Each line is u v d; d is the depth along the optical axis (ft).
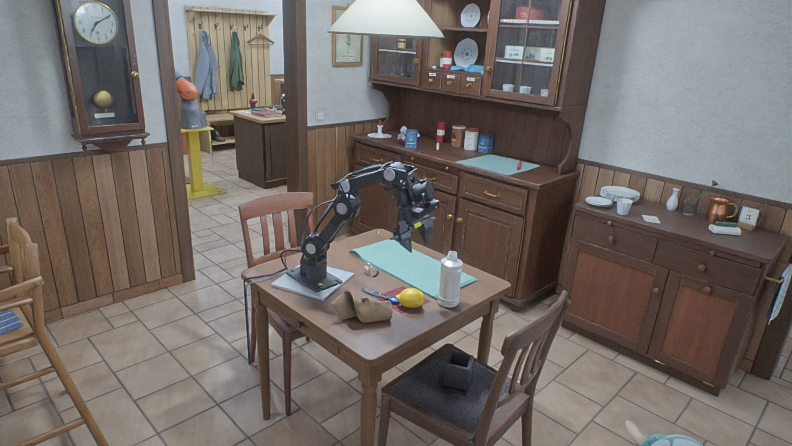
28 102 8.583
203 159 21.782
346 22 5.354
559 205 10.744
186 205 11.021
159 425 7.457
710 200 8.933
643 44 9.448
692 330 8.550
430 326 5.783
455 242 11.570
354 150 13.487
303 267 6.517
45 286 9.551
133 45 8.989
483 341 7.108
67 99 8.965
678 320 8.677
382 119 14.440
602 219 9.197
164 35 9.737
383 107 14.369
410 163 12.032
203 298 10.916
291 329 7.293
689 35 8.896
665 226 8.603
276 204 8.298
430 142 12.882
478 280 6.920
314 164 13.197
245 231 7.969
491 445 5.676
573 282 9.936
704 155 9.135
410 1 5.434
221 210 16.034
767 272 7.982
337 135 13.461
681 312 8.613
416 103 13.612
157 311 10.347
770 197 8.575
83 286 10.030
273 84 25.427
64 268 9.694
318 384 8.482
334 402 8.094
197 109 16.709
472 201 11.055
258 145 17.829
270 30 24.506
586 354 9.661
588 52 9.798
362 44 13.111
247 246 8.015
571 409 8.207
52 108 8.847
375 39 12.641
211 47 22.323
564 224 11.196
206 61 22.035
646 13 9.300
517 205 10.206
